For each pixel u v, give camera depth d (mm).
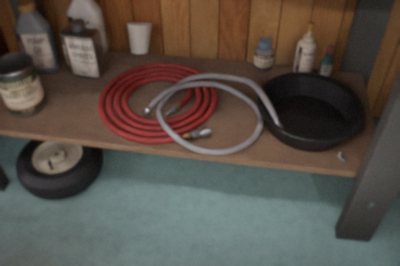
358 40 1065
